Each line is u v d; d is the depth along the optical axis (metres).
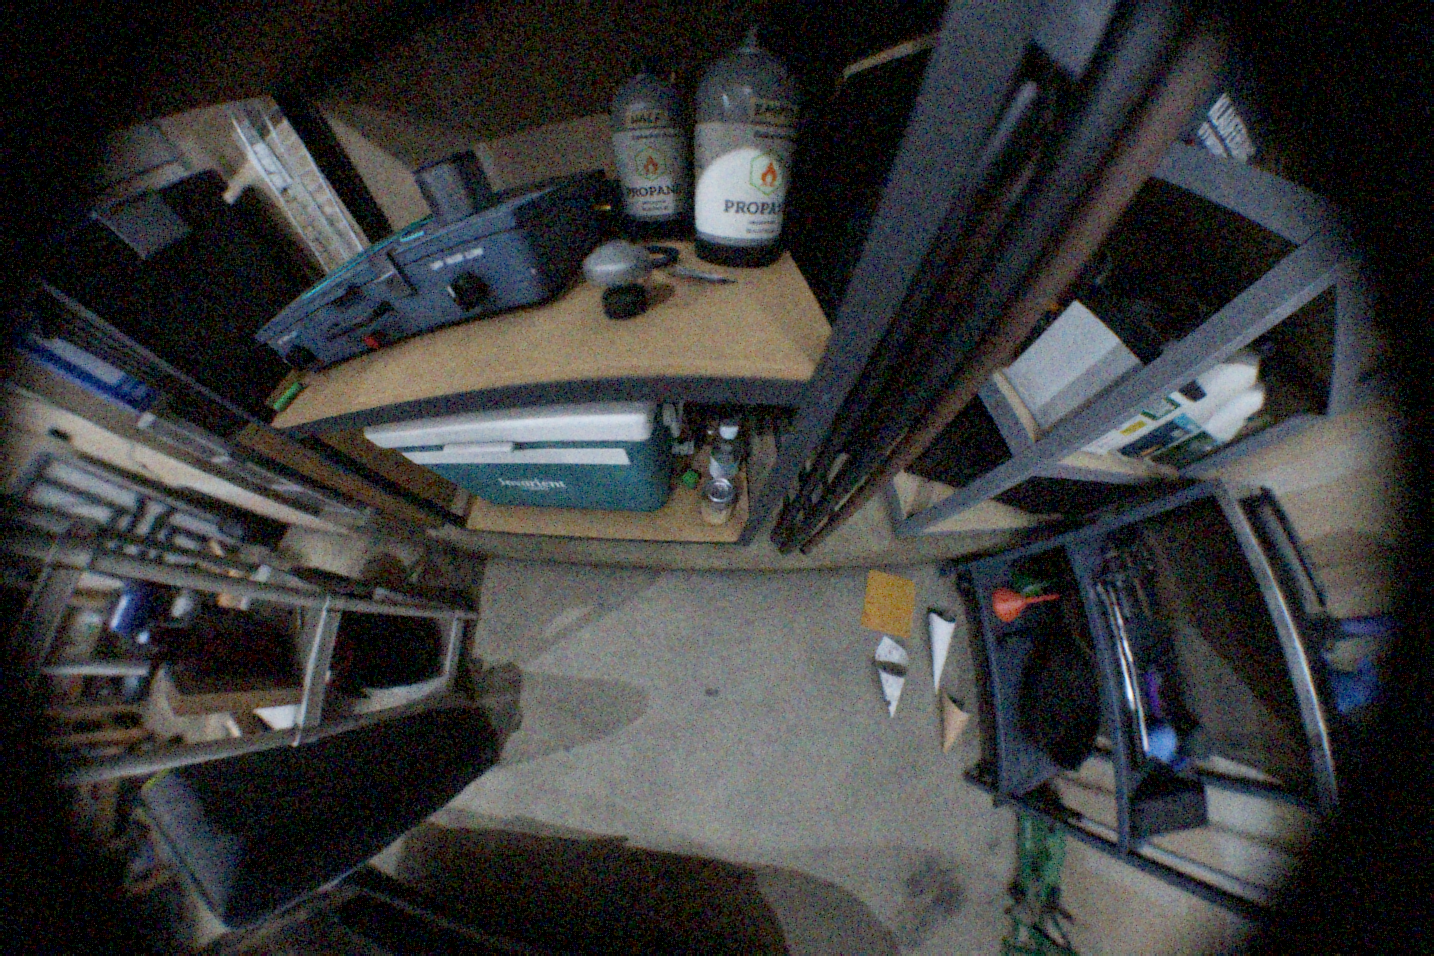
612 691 0.704
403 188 0.220
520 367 0.171
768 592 0.843
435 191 0.115
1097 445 0.255
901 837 0.462
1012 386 0.329
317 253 0.209
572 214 0.206
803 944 0.317
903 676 0.668
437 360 0.185
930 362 0.132
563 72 0.153
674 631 0.790
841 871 0.432
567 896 0.390
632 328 0.187
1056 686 0.483
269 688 0.179
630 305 0.184
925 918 0.304
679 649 0.766
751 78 0.098
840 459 0.722
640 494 0.502
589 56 0.141
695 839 0.505
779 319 0.195
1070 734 0.390
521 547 0.660
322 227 0.208
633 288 0.180
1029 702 0.454
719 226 0.209
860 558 0.707
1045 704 0.469
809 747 0.627
